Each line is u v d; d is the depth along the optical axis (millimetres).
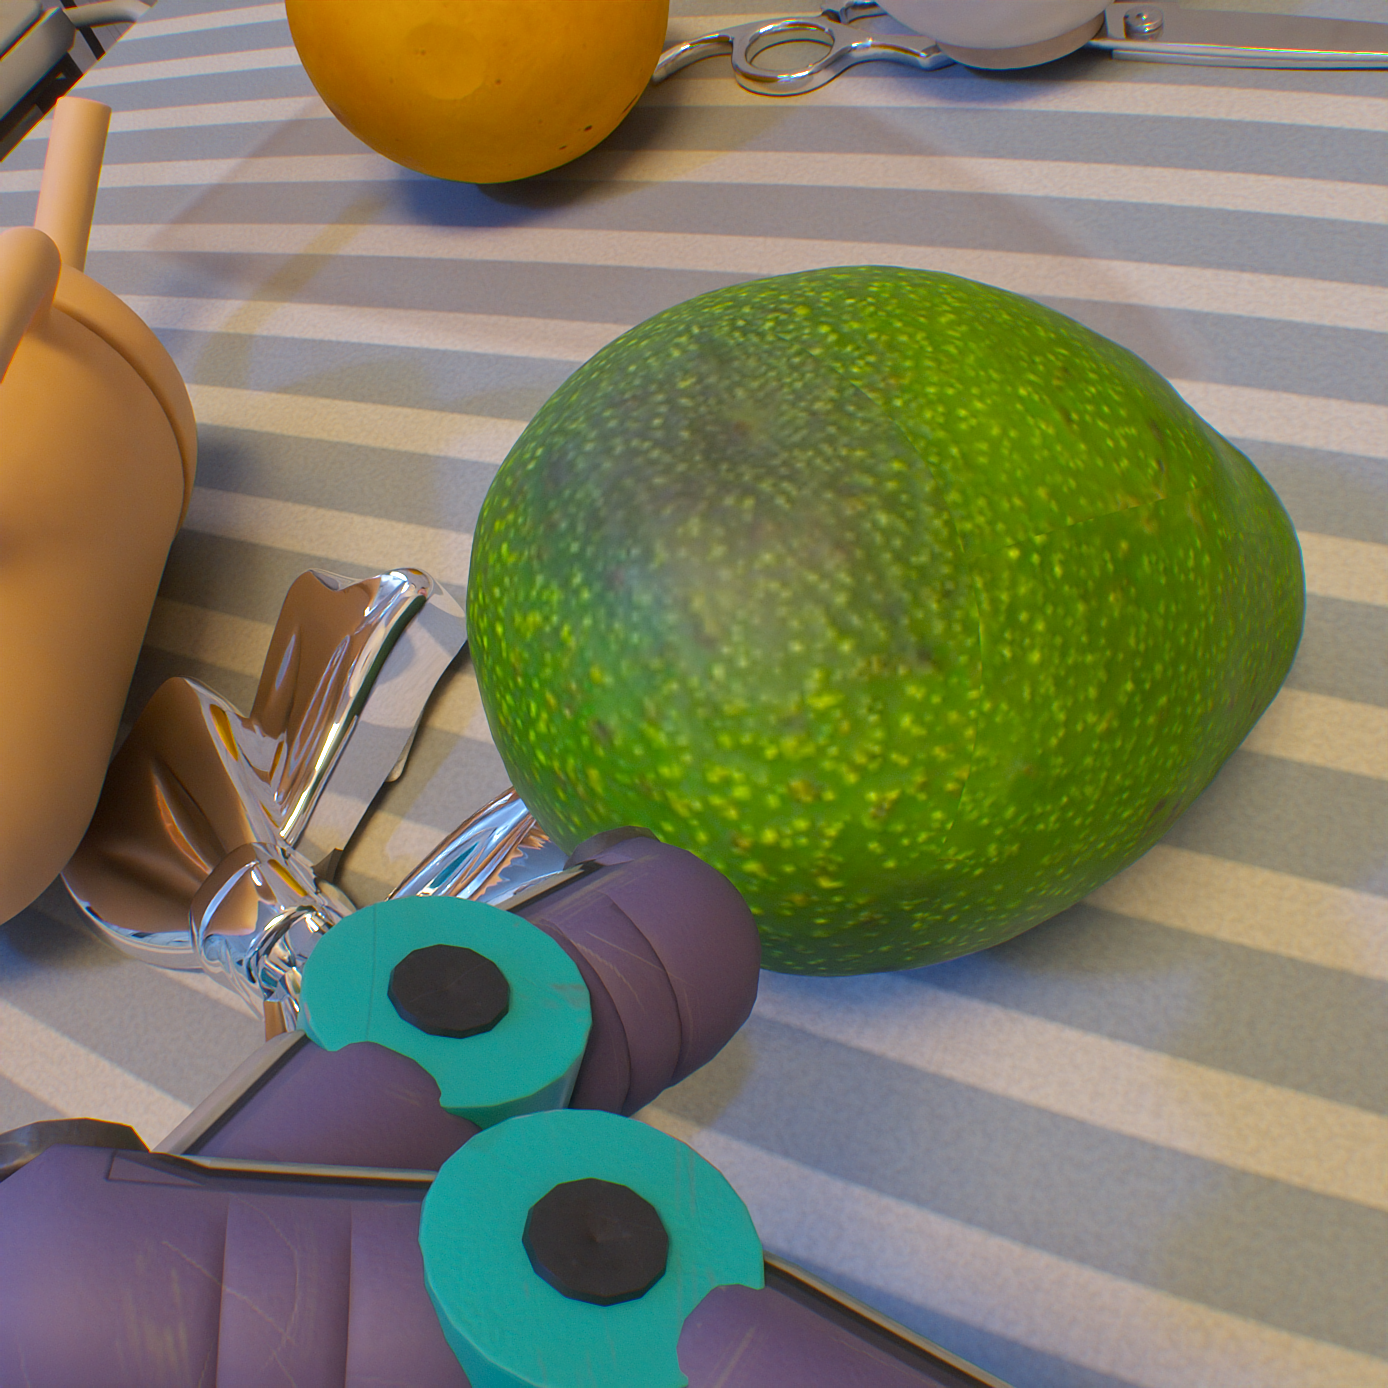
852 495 98
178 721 194
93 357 202
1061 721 102
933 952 116
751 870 104
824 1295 53
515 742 113
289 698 199
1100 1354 126
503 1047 71
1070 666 101
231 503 249
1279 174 207
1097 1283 130
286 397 262
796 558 97
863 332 107
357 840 195
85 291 207
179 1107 180
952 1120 145
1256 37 221
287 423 257
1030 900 113
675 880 85
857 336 107
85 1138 54
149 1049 187
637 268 247
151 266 312
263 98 344
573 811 109
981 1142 143
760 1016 160
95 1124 55
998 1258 135
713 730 99
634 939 80
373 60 230
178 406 220
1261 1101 134
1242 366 188
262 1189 52
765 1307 50
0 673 162
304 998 71
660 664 99
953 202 229
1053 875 111
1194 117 221
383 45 227
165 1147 63
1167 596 106
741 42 272
